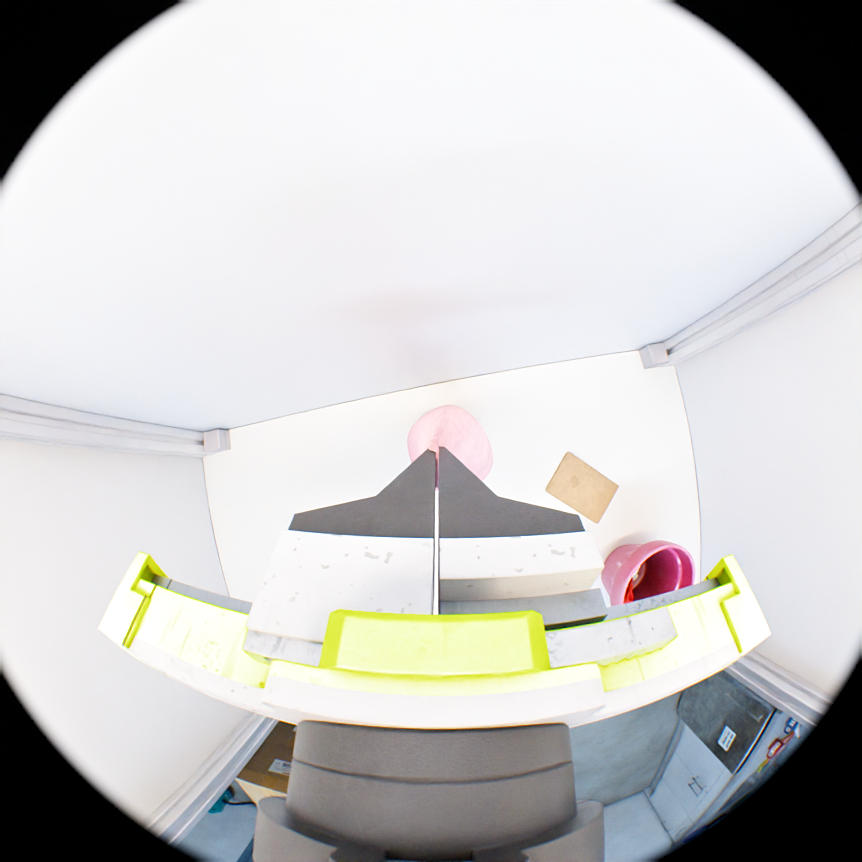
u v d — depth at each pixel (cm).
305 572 6.5
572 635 5.2
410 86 7.2
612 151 10.3
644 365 49.9
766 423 28.8
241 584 51.5
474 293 25.1
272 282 18.0
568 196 14.1
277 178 10.3
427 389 52.8
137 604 5.7
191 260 13.2
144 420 36.2
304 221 13.6
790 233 11.9
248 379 33.3
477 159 11.4
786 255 15.5
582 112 8.2
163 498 41.8
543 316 31.8
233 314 20.1
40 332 10.3
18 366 11.0
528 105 8.2
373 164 11.0
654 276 23.8
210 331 21.1
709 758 57.4
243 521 52.7
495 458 50.9
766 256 16.9
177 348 21.7
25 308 7.6
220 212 10.9
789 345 21.9
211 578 48.1
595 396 50.7
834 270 9.5
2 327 6.7
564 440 50.4
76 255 7.9
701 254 19.1
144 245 10.4
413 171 11.8
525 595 6.9
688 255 19.6
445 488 9.9
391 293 23.0
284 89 6.0
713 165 9.0
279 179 10.4
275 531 52.1
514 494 50.1
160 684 25.7
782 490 25.6
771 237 13.7
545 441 50.6
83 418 24.9
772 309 21.4
